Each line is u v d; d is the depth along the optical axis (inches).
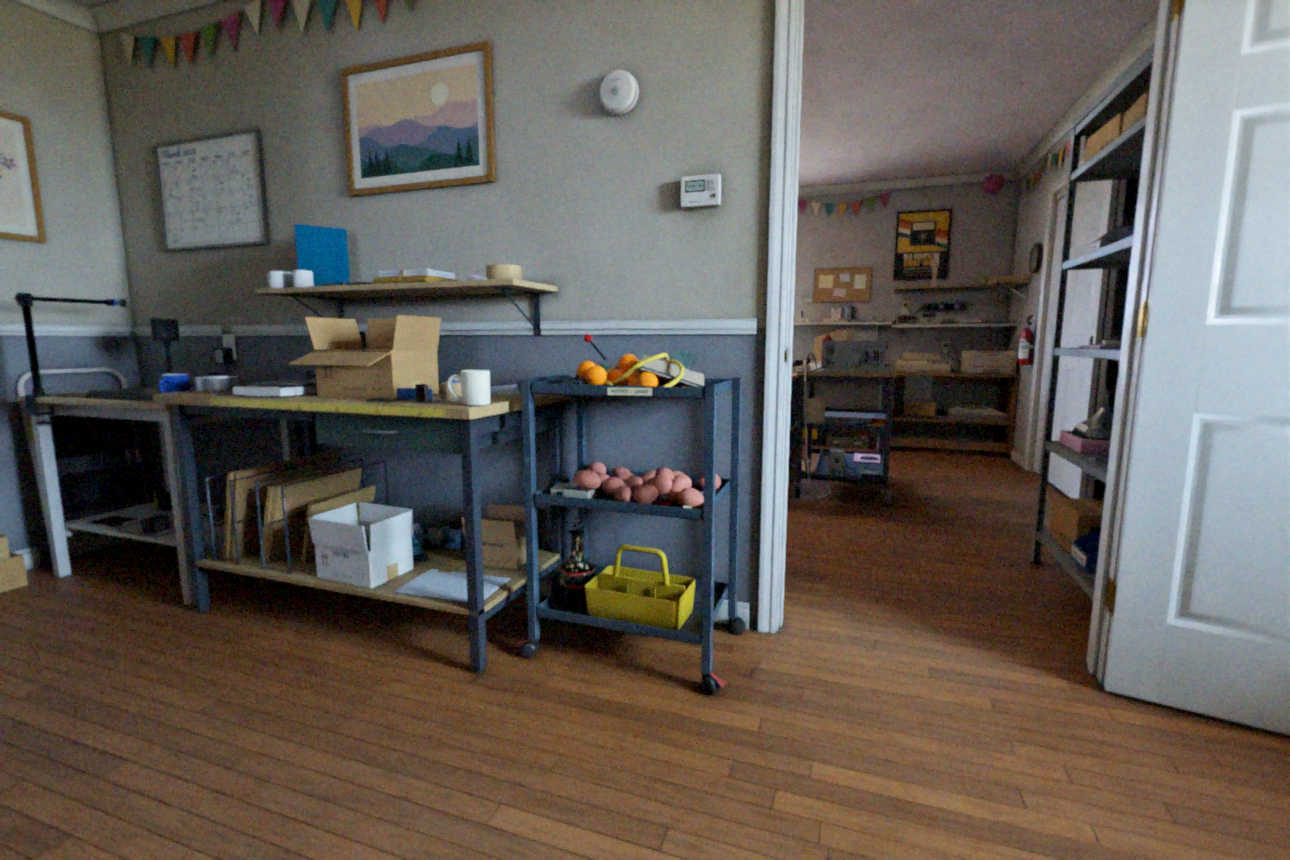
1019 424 190.38
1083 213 147.19
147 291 112.30
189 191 104.81
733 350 76.74
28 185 99.37
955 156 188.41
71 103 104.46
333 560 76.63
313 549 84.40
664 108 75.64
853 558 106.80
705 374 78.39
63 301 95.12
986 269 211.18
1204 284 57.62
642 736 58.80
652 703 64.14
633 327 80.27
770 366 74.82
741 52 71.70
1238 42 54.49
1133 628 63.74
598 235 80.83
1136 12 105.66
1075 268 97.69
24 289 99.76
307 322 75.35
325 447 102.44
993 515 133.06
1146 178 61.90
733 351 76.75
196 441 113.20
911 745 57.51
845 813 49.23
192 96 102.08
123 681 68.24
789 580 97.00
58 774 53.63
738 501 76.94
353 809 49.64
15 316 98.86
